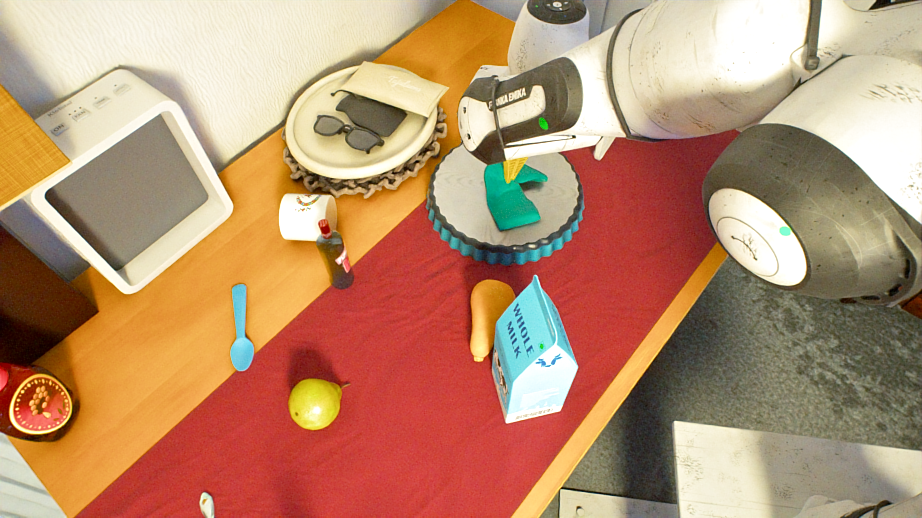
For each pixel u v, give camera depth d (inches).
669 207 40.00
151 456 31.82
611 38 18.09
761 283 69.80
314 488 30.73
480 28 50.83
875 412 61.29
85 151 29.75
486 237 37.29
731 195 12.84
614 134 19.75
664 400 62.47
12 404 28.49
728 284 69.83
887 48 12.56
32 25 29.71
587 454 59.65
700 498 29.08
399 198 41.00
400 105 42.33
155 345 35.39
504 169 37.69
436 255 38.34
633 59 16.99
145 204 36.59
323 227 32.21
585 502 56.76
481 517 29.79
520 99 21.64
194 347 35.26
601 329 35.23
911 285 11.72
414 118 43.01
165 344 35.41
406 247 38.74
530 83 20.84
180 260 38.64
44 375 30.50
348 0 45.11
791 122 12.43
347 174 39.74
